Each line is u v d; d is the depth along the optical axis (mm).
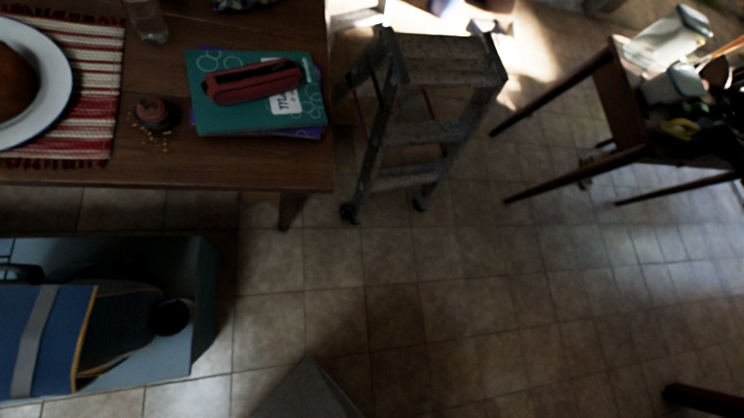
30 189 1120
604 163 1264
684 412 1786
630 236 2084
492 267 1656
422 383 1361
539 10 2539
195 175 584
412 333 1413
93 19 607
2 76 477
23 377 406
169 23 656
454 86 910
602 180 2161
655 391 1763
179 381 1097
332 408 708
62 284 474
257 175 621
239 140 630
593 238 1965
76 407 993
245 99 593
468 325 1513
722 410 1569
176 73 629
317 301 1322
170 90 615
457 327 1491
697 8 3632
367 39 1848
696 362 1935
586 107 2352
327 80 742
